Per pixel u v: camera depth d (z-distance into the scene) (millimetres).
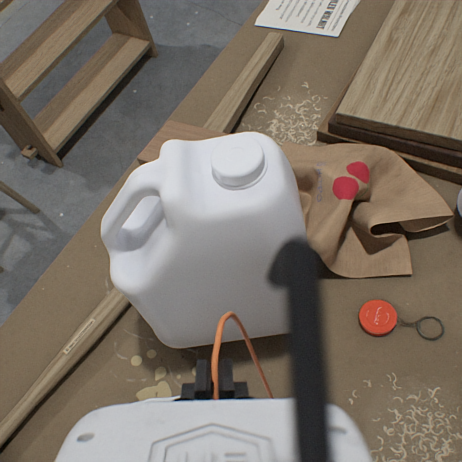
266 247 436
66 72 2395
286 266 66
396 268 620
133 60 2216
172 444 166
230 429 175
